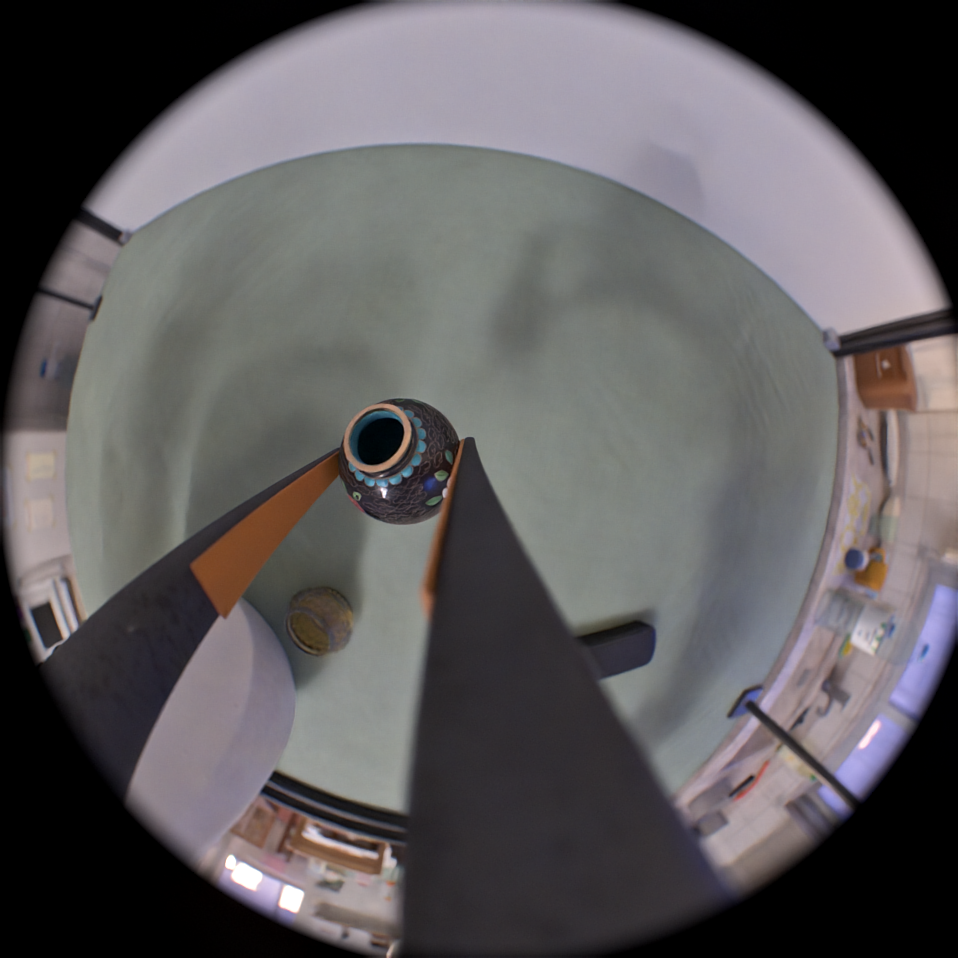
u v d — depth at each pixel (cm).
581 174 21.0
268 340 20.9
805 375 24.3
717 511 24.5
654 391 23.2
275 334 21.0
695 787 35.3
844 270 11.5
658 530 24.2
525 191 21.0
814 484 25.6
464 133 17.9
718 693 27.1
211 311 19.9
